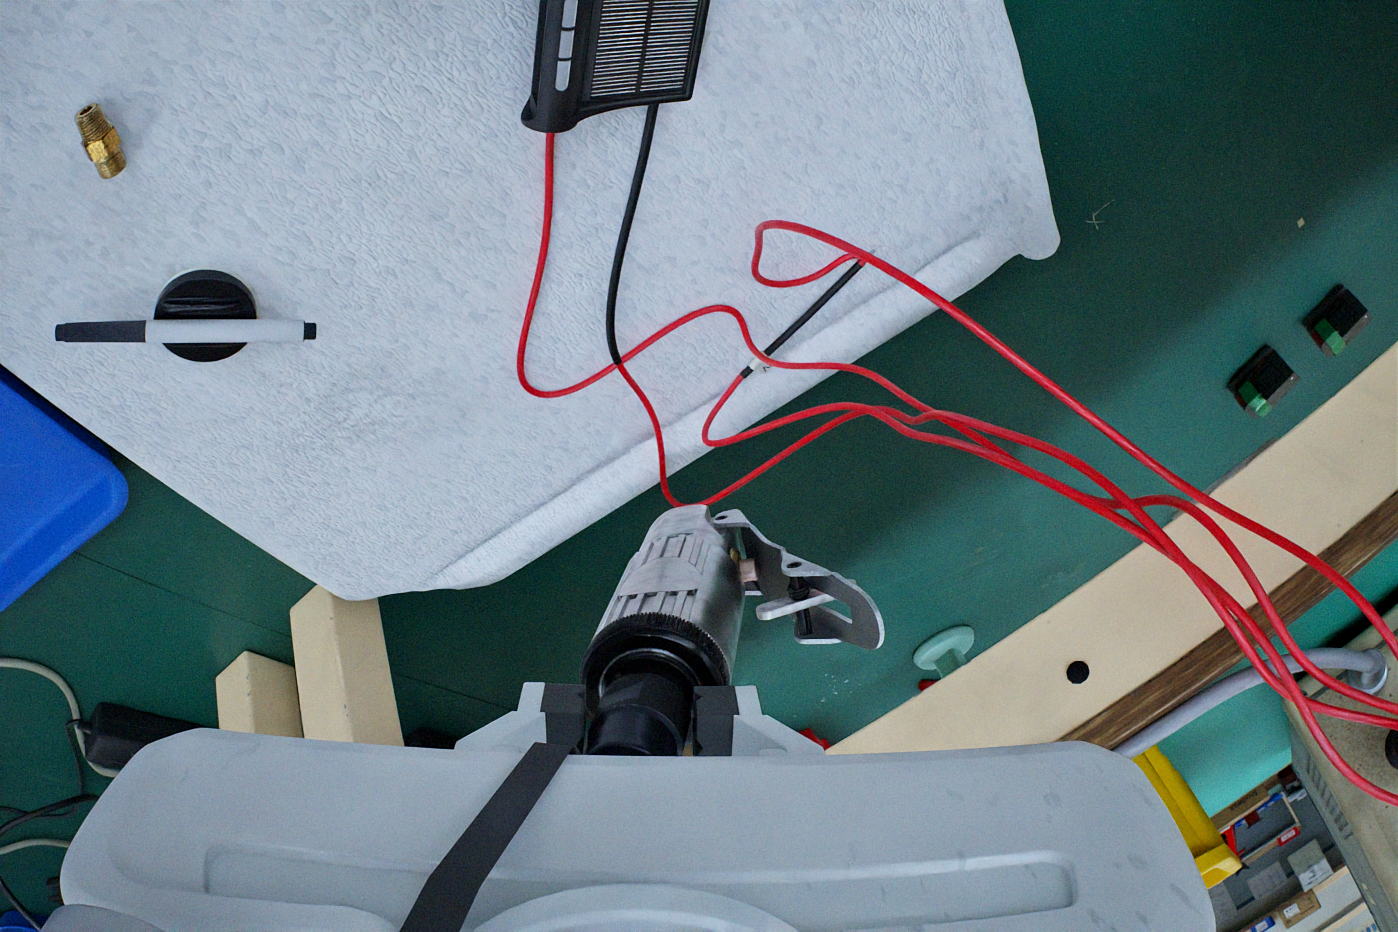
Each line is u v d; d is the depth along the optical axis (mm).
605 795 168
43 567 517
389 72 384
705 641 241
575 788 170
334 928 113
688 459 626
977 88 488
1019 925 133
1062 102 554
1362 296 855
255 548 616
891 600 957
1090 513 972
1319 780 415
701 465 704
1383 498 303
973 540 923
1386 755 318
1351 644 350
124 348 431
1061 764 178
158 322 411
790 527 801
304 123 385
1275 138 635
